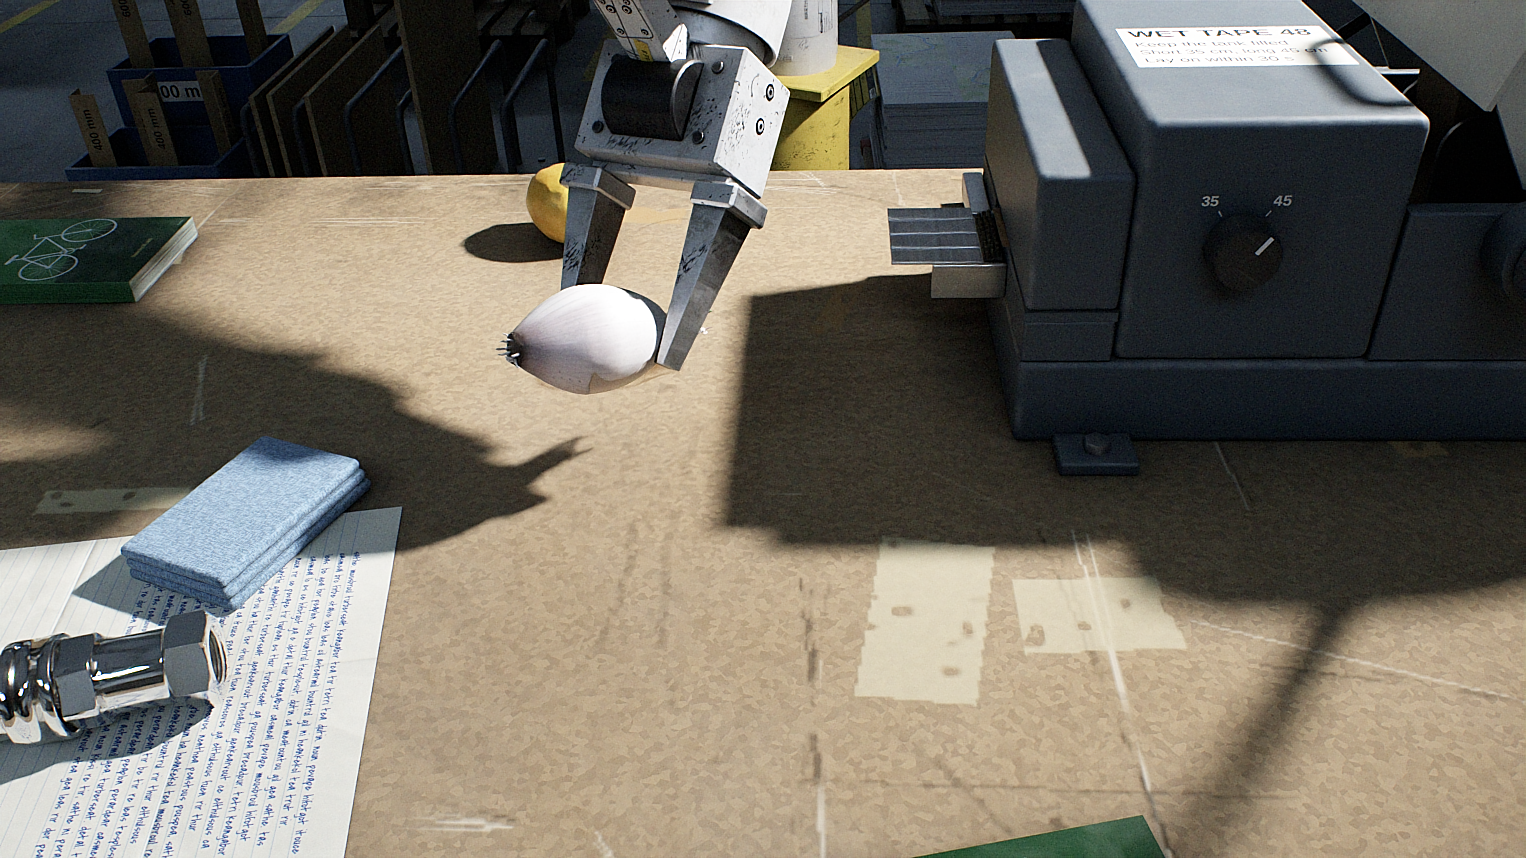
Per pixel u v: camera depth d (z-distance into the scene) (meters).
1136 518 0.587
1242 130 0.538
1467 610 0.528
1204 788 0.457
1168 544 0.570
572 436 0.659
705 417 0.670
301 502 0.585
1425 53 0.599
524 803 0.462
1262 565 0.556
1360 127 0.535
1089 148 0.578
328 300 0.795
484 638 0.535
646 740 0.485
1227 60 0.598
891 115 2.453
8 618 0.554
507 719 0.496
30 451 0.665
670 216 0.881
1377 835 0.437
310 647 0.533
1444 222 0.557
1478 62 0.556
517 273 0.817
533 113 3.530
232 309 0.790
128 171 2.517
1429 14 0.604
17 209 0.934
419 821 0.457
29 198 0.950
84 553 0.591
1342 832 0.439
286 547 0.576
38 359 0.746
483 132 2.867
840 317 0.754
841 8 4.273
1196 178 0.551
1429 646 0.511
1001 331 0.680
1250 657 0.510
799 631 0.532
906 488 0.612
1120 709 0.490
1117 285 0.584
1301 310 0.587
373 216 0.899
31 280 0.799
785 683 0.507
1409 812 0.444
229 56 2.871
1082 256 0.576
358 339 0.752
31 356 0.749
